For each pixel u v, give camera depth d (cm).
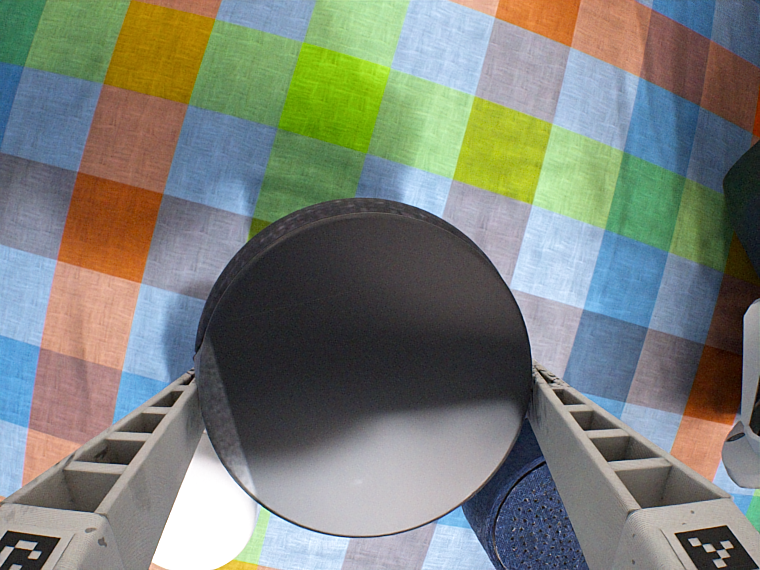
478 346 11.6
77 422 26.8
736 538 6.6
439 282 11.4
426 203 28.2
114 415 27.1
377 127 27.5
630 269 30.2
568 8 28.3
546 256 29.4
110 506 7.6
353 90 27.2
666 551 6.6
